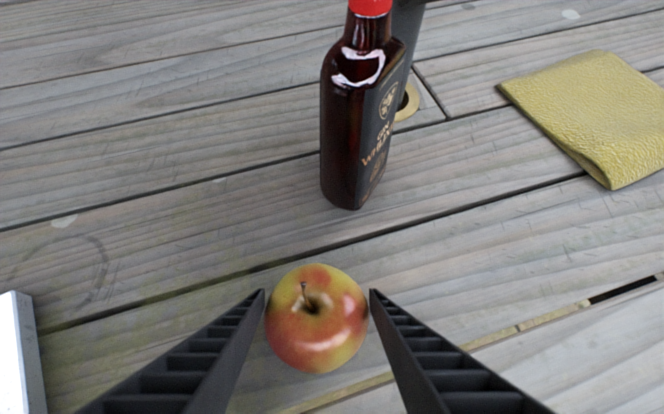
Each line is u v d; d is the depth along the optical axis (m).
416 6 0.239
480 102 0.328
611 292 0.255
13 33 0.399
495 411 0.086
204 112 0.324
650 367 0.202
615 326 0.215
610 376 0.200
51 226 0.257
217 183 0.278
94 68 0.362
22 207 0.267
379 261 0.240
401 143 0.300
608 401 0.193
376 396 0.195
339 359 0.166
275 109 0.325
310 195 0.271
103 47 0.382
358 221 0.257
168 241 0.250
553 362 0.204
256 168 0.295
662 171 0.282
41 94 0.340
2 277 0.235
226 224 0.257
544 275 0.234
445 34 0.391
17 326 0.201
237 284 0.232
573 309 0.938
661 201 0.266
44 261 0.242
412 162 0.288
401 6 0.217
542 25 0.399
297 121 0.316
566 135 0.293
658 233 0.251
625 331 0.214
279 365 0.205
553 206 0.264
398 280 0.233
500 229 0.253
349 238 0.252
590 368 0.202
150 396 0.084
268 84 0.345
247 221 0.258
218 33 0.395
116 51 0.378
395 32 0.255
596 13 0.412
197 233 0.253
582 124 0.297
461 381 0.097
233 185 0.277
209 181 0.279
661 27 0.395
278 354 0.172
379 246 0.247
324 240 0.249
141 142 0.304
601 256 0.241
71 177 0.283
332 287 0.174
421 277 0.234
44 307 0.224
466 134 0.305
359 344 0.173
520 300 0.225
